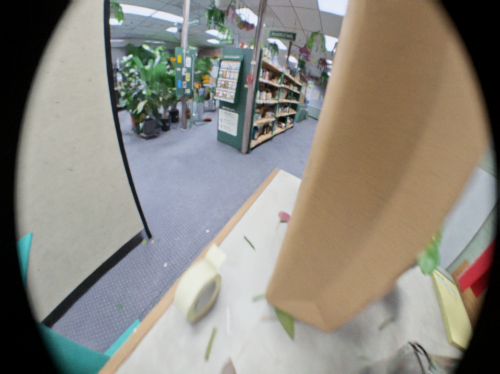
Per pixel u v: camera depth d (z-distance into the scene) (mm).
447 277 192
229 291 167
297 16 2408
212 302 153
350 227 80
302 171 2688
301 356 123
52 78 207
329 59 4522
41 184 272
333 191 75
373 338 133
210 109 5495
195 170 2037
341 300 109
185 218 1382
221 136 2935
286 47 4975
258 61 1947
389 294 182
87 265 586
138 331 105
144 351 95
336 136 64
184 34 2163
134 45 3987
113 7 1180
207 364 106
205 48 7392
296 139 4310
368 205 69
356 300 100
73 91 322
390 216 64
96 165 556
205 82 6769
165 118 2930
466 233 187
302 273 115
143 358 90
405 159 50
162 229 1221
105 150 587
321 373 110
